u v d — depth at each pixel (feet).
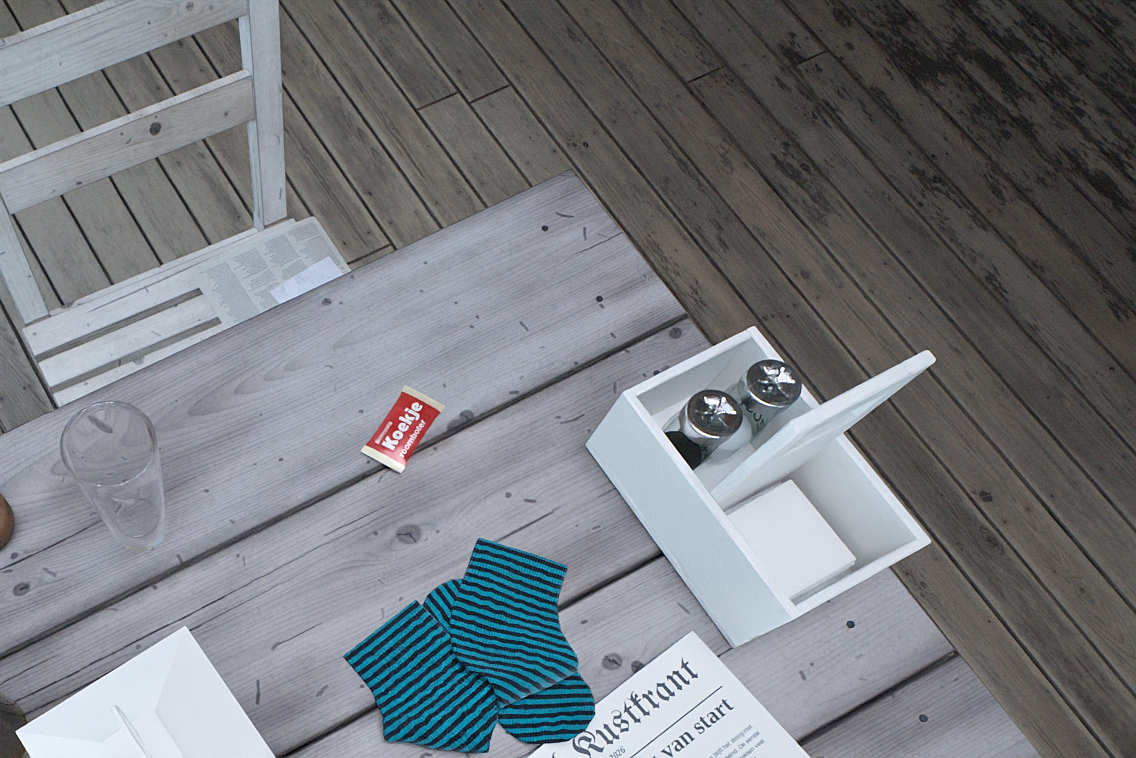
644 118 5.553
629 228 5.328
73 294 5.260
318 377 2.224
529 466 2.154
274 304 3.446
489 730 1.901
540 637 1.987
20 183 2.922
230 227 5.374
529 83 5.643
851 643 2.019
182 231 5.372
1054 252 5.239
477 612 2.030
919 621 2.031
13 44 2.536
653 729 1.936
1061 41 5.675
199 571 2.092
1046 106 5.531
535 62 5.689
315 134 5.583
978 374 5.020
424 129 5.556
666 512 1.989
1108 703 4.493
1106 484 4.822
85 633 2.054
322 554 2.099
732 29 5.738
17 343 5.173
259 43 2.858
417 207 5.394
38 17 5.858
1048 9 5.749
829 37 5.712
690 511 1.909
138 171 5.500
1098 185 5.362
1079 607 4.637
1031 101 5.543
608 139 5.512
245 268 3.493
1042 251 5.242
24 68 2.606
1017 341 5.074
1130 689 4.517
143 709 1.317
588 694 1.966
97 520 2.125
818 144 5.476
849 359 5.060
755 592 1.844
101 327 3.432
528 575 2.064
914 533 1.824
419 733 1.918
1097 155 5.423
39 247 5.356
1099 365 5.024
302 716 1.993
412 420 2.154
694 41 5.716
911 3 5.776
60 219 5.410
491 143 5.518
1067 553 4.720
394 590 2.072
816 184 5.395
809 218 5.327
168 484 2.148
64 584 2.081
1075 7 5.751
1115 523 4.760
